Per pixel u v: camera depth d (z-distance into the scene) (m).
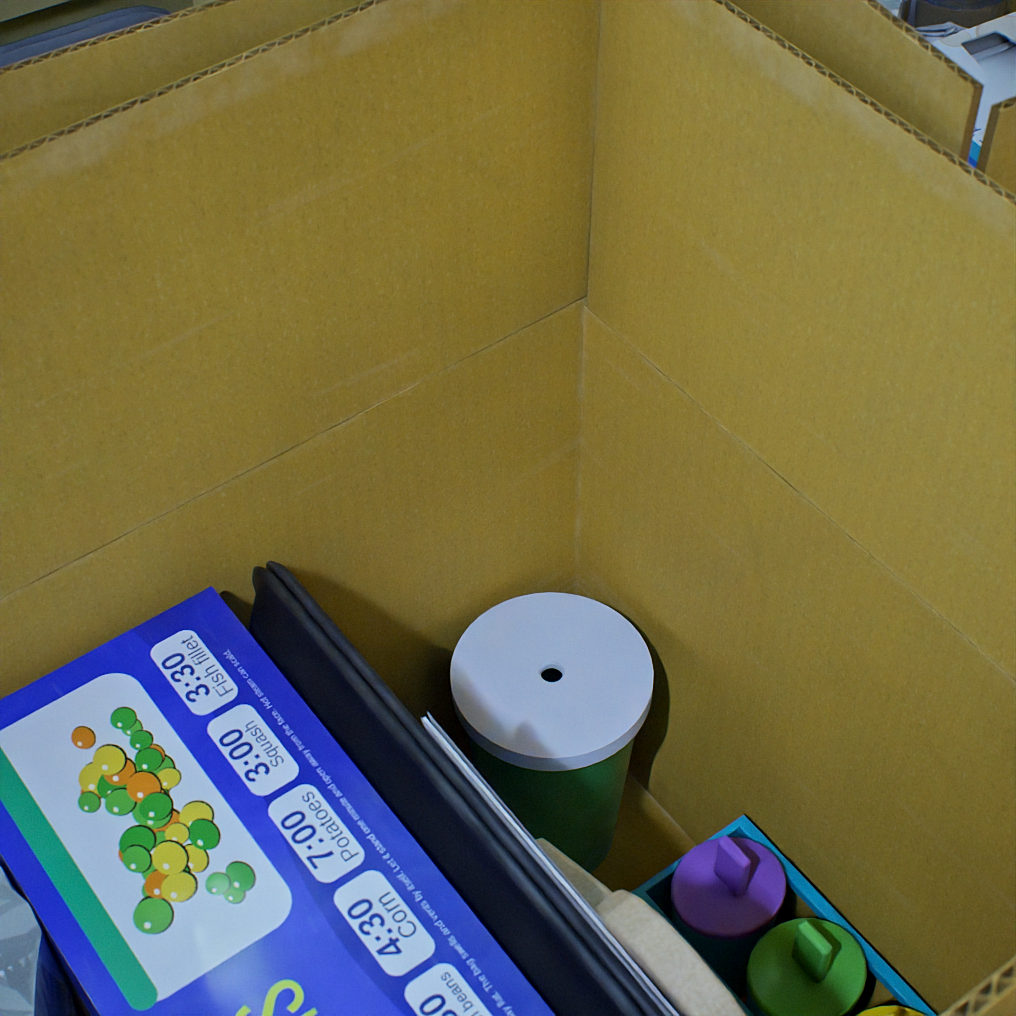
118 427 0.623
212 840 0.623
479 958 0.592
